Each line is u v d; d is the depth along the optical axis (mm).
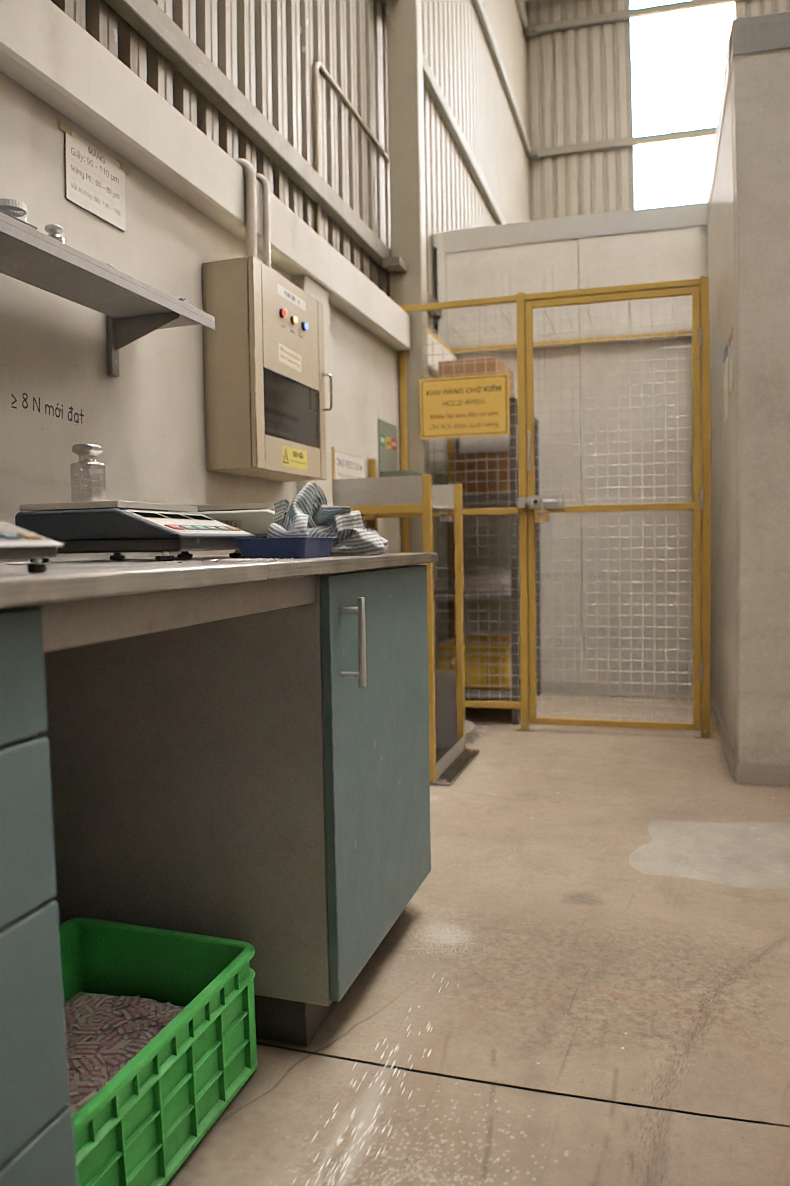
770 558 2923
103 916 1558
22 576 709
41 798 732
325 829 1419
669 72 8262
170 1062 1125
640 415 4638
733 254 3038
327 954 1427
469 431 3917
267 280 2305
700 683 3690
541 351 4775
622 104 8389
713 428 4242
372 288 3453
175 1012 1360
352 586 1491
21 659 709
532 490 3854
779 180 2836
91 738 1540
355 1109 1283
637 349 4621
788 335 2861
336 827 1416
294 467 2485
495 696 3975
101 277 1533
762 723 2962
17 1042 697
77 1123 936
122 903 1543
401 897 1777
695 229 4492
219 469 2287
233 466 2274
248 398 2249
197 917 1497
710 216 4208
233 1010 1320
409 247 3956
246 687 1440
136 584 826
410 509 3027
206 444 2294
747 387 2911
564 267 4708
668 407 4592
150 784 1509
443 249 4904
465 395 3913
